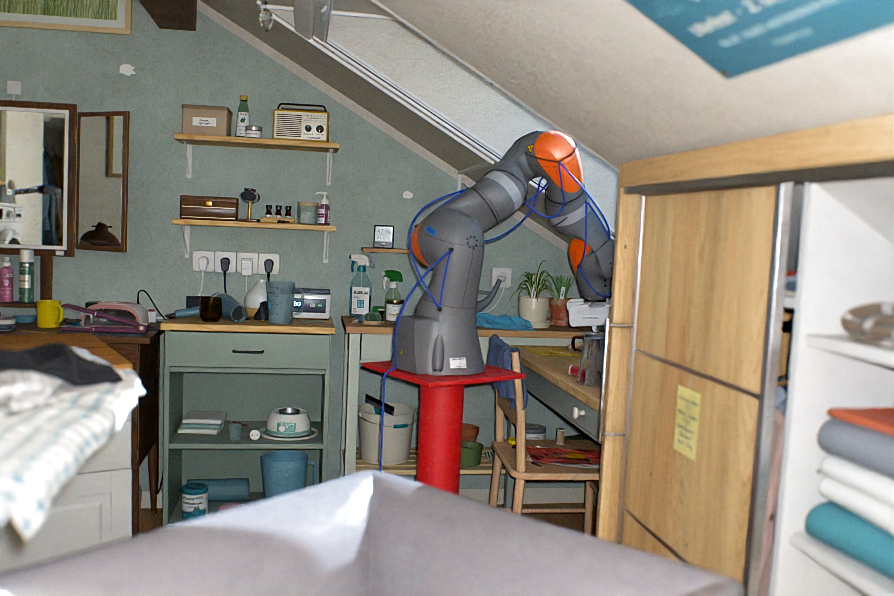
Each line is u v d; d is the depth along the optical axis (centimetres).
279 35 280.8
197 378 313.8
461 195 228.0
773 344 132.4
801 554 133.9
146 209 308.1
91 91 300.7
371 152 321.7
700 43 113.7
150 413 293.1
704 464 153.3
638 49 128.1
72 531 198.4
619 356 189.2
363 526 130.6
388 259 326.7
